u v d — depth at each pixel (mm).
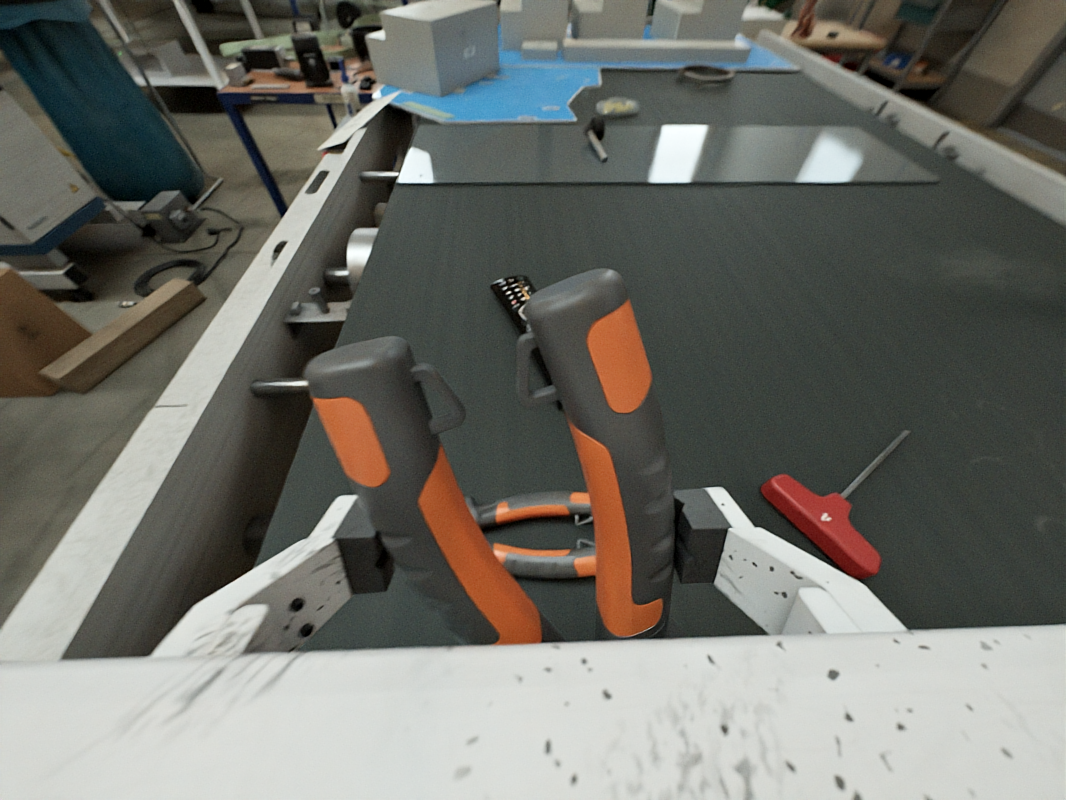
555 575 288
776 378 440
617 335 67
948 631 57
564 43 1240
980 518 343
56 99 1803
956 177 786
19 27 1625
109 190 2084
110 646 300
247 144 1293
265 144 2916
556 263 571
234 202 2364
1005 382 443
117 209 1877
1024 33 3197
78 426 1362
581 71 1202
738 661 52
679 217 663
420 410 75
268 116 3281
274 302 522
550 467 365
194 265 1959
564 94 1055
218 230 2129
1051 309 527
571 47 1222
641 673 50
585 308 64
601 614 103
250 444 465
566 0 1235
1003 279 569
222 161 2718
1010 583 310
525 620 99
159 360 1560
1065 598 304
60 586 338
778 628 81
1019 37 3229
